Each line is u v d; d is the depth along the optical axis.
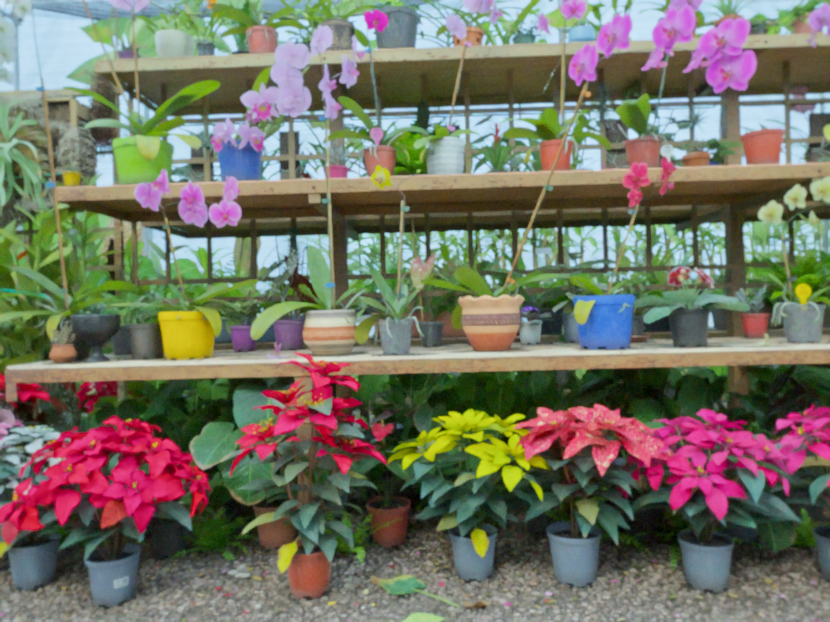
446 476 1.853
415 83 2.789
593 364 1.848
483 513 1.724
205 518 1.925
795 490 1.770
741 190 2.531
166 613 1.582
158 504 1.744
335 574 1.789
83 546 2.063
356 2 4.211
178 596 1.677
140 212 2.652
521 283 2.047
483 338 1.960
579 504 1.629
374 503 2.038
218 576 1.797
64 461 1.518
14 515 1.475
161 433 2.311
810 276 2.161
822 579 1.673
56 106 2.591
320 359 1.871
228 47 4.143
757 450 1.555
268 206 2.607
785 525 1.765
